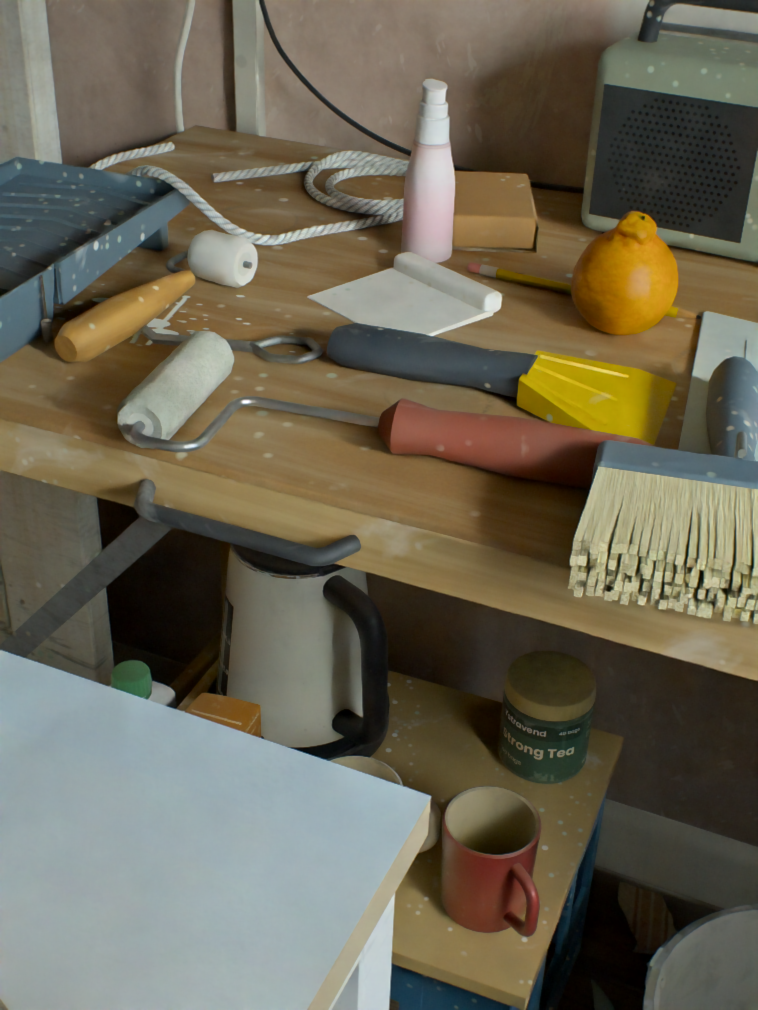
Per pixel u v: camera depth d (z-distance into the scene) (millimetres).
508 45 1117
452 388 799
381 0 1143
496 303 891
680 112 947
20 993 458
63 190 991
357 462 719
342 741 1214
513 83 1132
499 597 676
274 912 492
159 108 1288
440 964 1041
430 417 709
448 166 941
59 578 1412
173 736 572
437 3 1125
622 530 603
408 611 1474
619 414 762
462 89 1153
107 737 570
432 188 941
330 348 809
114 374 801
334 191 1083
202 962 471
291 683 1168
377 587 1476
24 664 611
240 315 882
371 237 1015
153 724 578
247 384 795
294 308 894
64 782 546
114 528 1603
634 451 657
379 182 1129
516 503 688
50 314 841
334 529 699
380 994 589
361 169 1137
